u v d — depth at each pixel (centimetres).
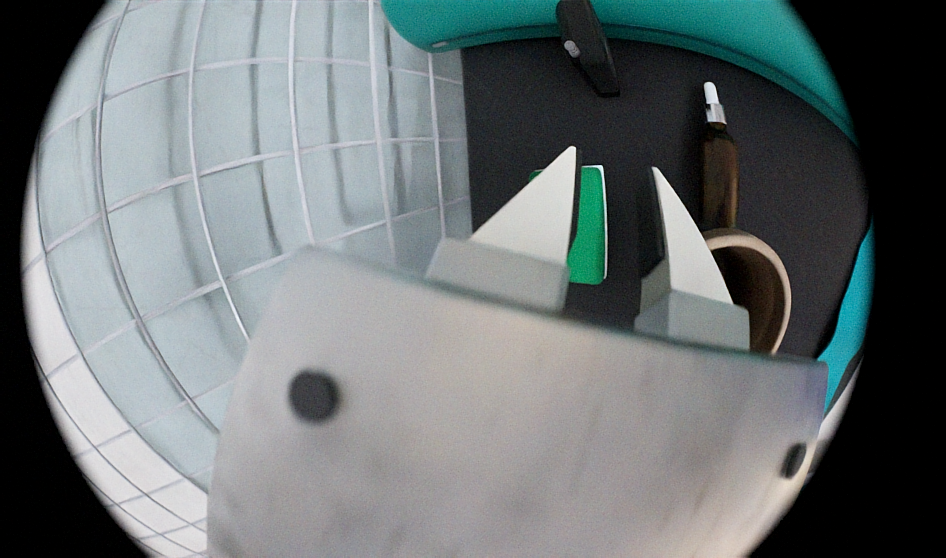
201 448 18.1
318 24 22.5
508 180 26.3
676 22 7.6
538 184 6.0
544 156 22.9
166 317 16.7
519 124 23.2
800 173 5.9
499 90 23.0
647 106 15.1
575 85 18.3
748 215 11.5
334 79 27.4
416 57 36.2
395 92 35.3
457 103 46.4
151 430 12.1
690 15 6.2
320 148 23.3
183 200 17.3
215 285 17.4
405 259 44.5
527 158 24.0
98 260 8.9
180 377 17.6
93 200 7.5
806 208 6.1
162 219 15.7
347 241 35.2
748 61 5.5
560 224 5.3
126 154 10.2
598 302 23.9
